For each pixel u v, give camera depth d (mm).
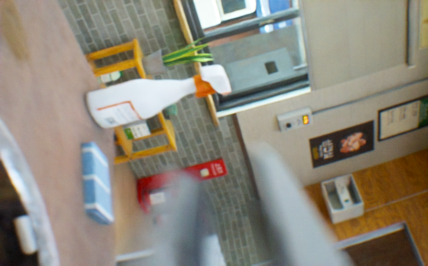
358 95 3864
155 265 59
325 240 53
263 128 3964
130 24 3246
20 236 577
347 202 4054
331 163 4350
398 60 3646
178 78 3561
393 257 3782
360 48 3525
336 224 4125
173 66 3489
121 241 3260
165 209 78
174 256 64
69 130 830
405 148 4368
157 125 3819
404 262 3716
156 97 969
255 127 3946
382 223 3996
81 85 968
